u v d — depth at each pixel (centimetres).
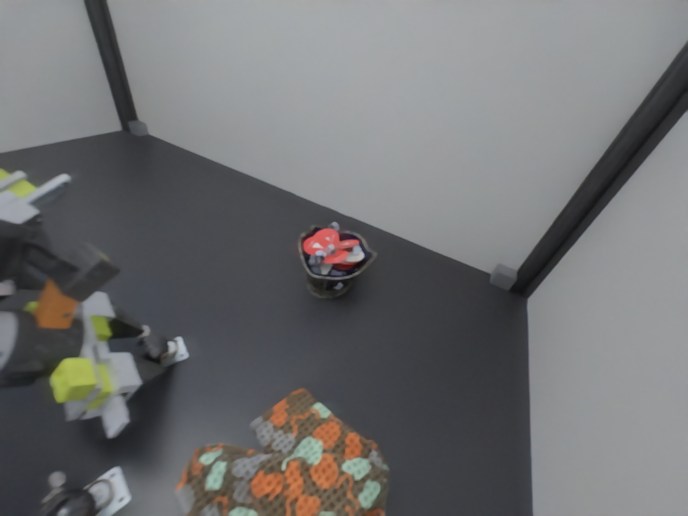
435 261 67.2
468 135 54.8
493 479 35.0
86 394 26.0
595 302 39.0
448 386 43.5
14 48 69.5
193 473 30.6
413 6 48.9
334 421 34.3
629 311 32.5
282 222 69.8
